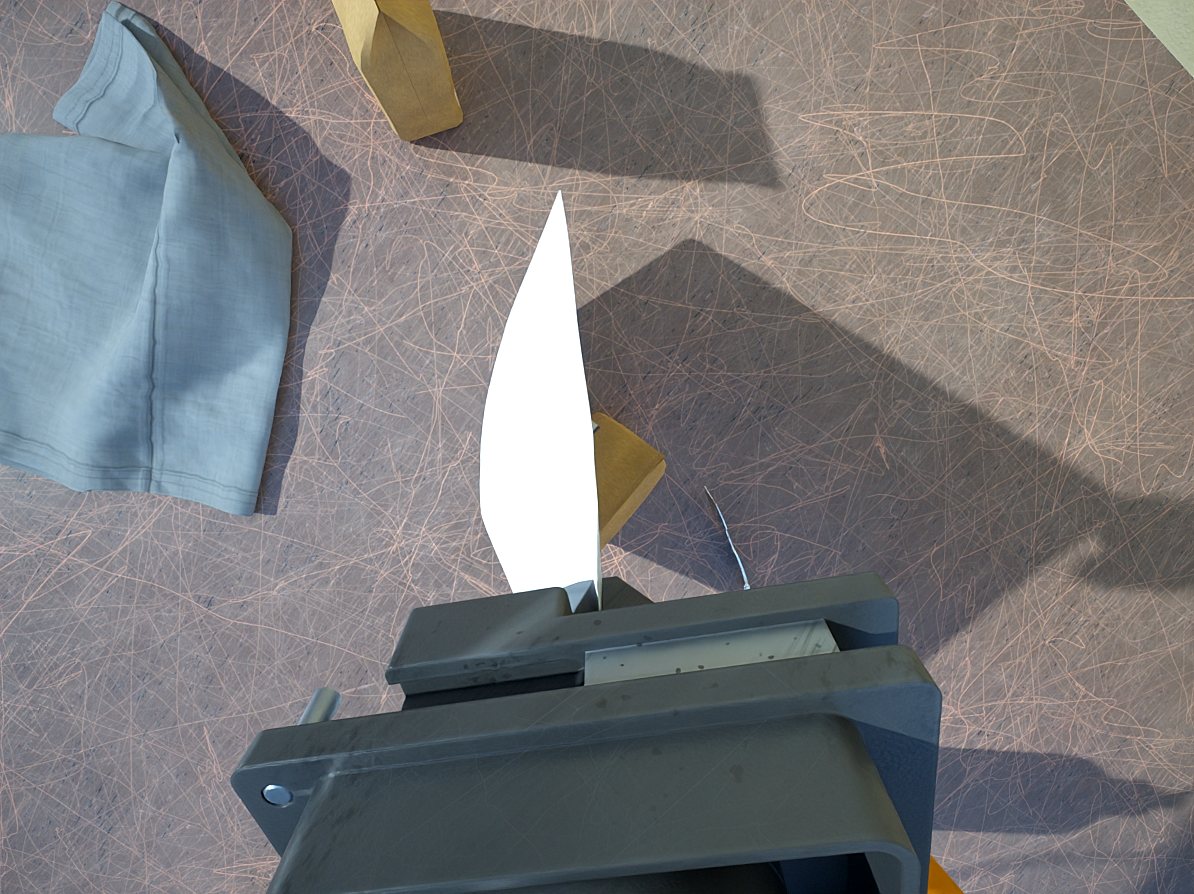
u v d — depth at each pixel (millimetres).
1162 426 499
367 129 415
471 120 420
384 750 90
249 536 450
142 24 386
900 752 89
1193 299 485
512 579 385
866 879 90
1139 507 508
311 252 424
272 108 409
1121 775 547
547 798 82
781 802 75
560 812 80
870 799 74
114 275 403
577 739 88
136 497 439
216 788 476
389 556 461
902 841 70
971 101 447
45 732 458
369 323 434
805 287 457
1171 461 505
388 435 447
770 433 472
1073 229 468
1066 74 450
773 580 490
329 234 423
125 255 402
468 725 91
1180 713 542
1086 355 484
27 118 398
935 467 488
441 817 82
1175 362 492
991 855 548
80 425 404
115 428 407
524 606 113
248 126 409
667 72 426
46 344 416
